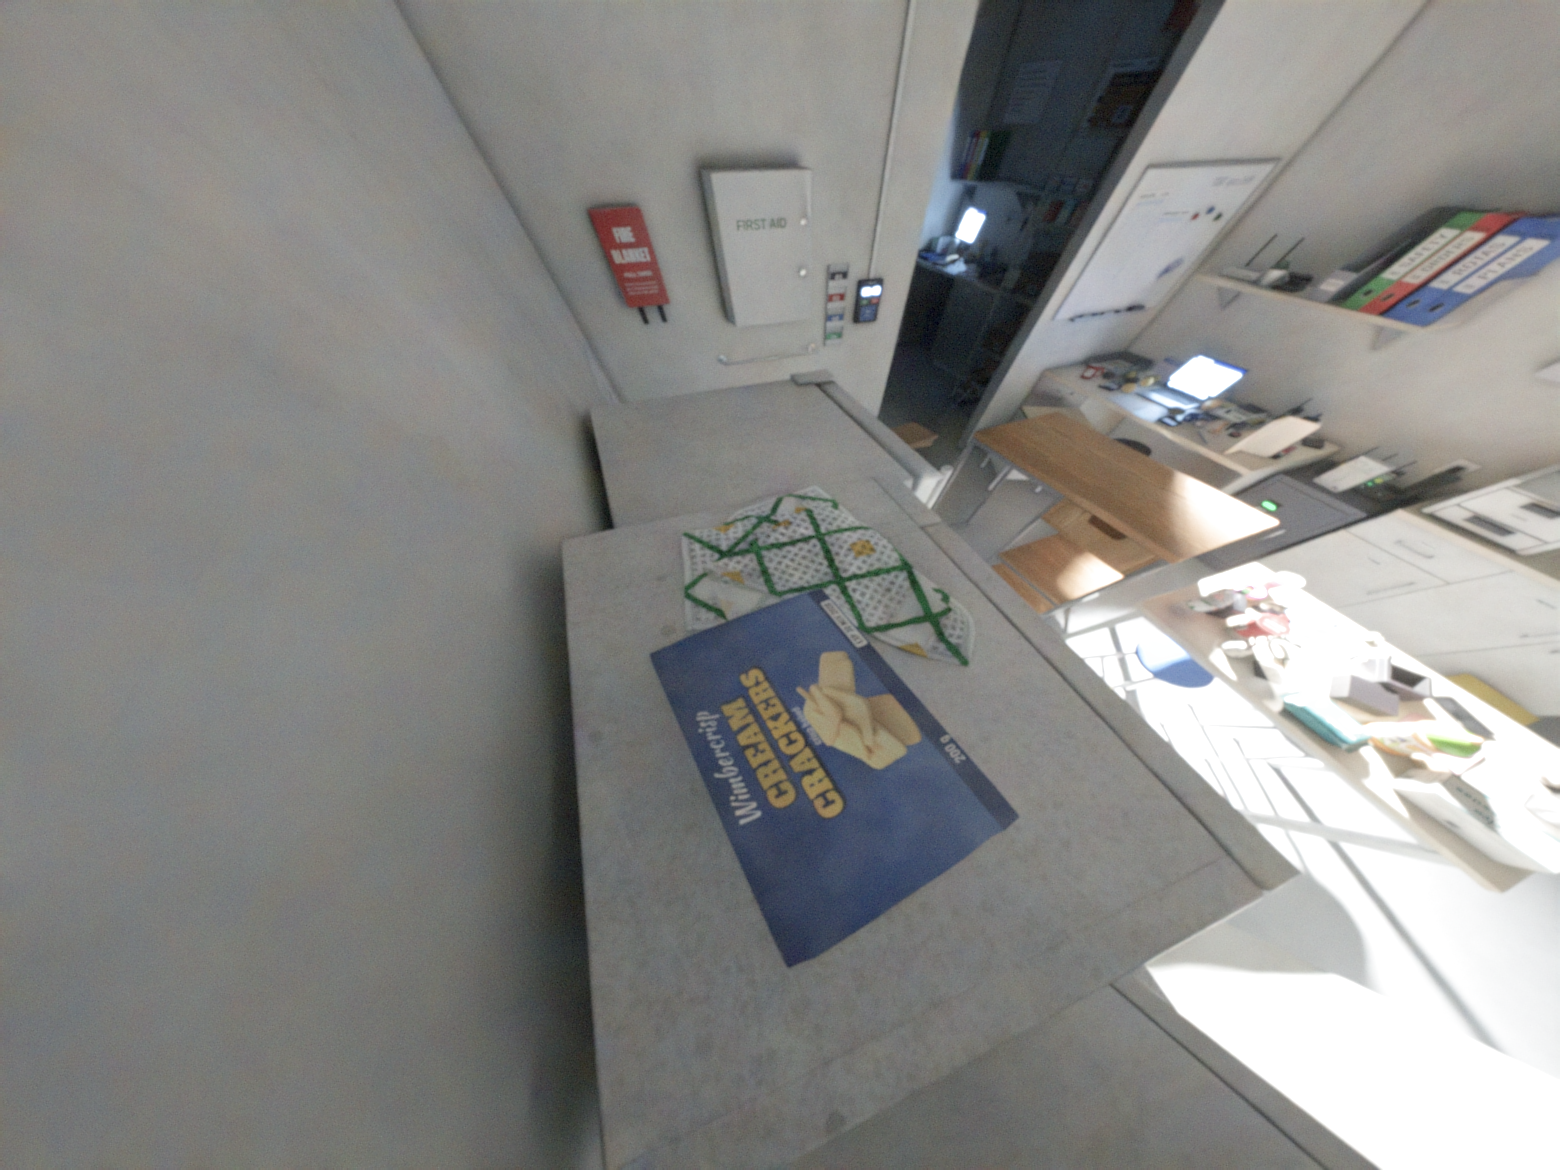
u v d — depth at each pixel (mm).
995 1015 153
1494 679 1456
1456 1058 647
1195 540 1087
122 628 100
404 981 124
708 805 200
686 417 710
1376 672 1041
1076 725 225
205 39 221
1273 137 1500
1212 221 1752
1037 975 160
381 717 153
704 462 617
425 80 717
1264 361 1908
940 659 250
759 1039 149
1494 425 1442
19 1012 70
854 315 1641
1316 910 1246
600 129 978
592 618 275
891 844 144
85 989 77
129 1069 77
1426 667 1596
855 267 1475
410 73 634
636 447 646
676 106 981
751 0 873
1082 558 1663
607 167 1042
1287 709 1016
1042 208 2931
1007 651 257
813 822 148
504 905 168
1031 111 2737
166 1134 78
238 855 103
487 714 205
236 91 226
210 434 138
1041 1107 176
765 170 1069
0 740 79
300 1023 100
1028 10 2527
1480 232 1212
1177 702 1689
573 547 321
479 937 152
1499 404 1417
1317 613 1187
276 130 246
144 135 162
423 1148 112
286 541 147
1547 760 934
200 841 98
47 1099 69
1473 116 1261
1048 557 1667
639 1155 133
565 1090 159
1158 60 2108
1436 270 1301
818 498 356
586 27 842
